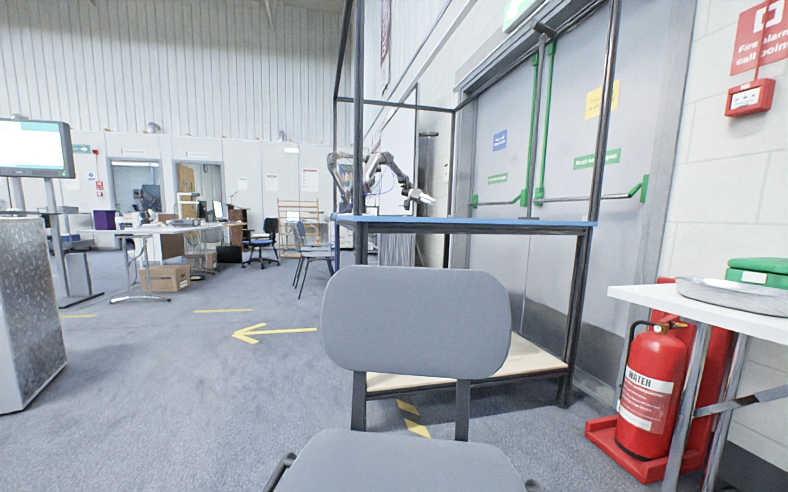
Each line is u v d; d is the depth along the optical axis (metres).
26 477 0.942
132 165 10.571
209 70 10.926
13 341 1.227
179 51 10.637
